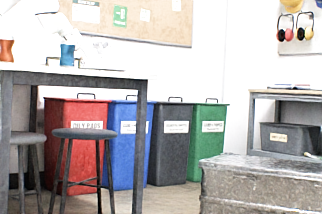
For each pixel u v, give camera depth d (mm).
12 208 2555
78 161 2927
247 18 3949
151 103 3228
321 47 3361
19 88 3035
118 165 3110
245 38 3961
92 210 2593
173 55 3797
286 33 3470
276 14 3711
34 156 2068
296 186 2037
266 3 3793
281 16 3645
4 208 1720
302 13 3406
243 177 2124
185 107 3426
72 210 2573
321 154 3331
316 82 3412
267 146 3355
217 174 2188
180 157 3433
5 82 1701
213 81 4080
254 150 3402
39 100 3122
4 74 1698
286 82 3620
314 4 3416
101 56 3393
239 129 3988
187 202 2890
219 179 2183
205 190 2212
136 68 3583
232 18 4085
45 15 2343
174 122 3373
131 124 3148
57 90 3197
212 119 3600
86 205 2697
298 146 3165
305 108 3479
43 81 1793
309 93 3035
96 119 2983
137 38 3553
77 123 2903
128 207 2697
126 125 3124
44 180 3079
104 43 3403
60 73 1823
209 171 2204
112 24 3419
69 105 2861
